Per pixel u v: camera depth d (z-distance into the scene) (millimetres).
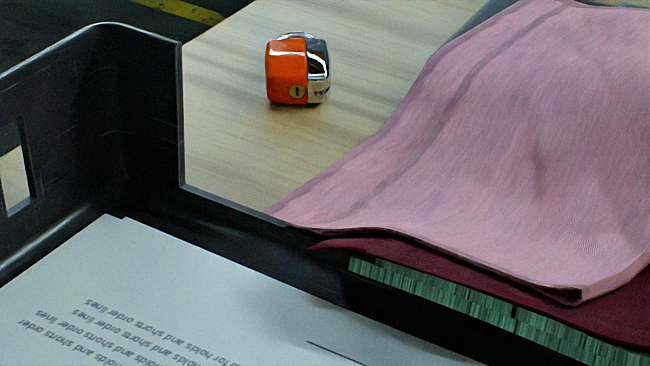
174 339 379
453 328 385
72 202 428
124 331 382
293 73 488
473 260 375
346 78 511
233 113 491
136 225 425
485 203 420
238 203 422
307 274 405
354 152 466
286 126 483
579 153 426
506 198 421
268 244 416
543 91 447
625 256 384
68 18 2568
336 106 494
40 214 417
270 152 469
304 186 449
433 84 485
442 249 380
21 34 2515
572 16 507
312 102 492
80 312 389
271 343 377
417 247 384
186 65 520
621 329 353
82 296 395
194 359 372
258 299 393
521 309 361
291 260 411
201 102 497
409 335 380
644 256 384
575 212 411
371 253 373
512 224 410
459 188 429
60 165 419
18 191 450
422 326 385
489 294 361
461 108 468
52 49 403
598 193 414
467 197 424
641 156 417
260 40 537
